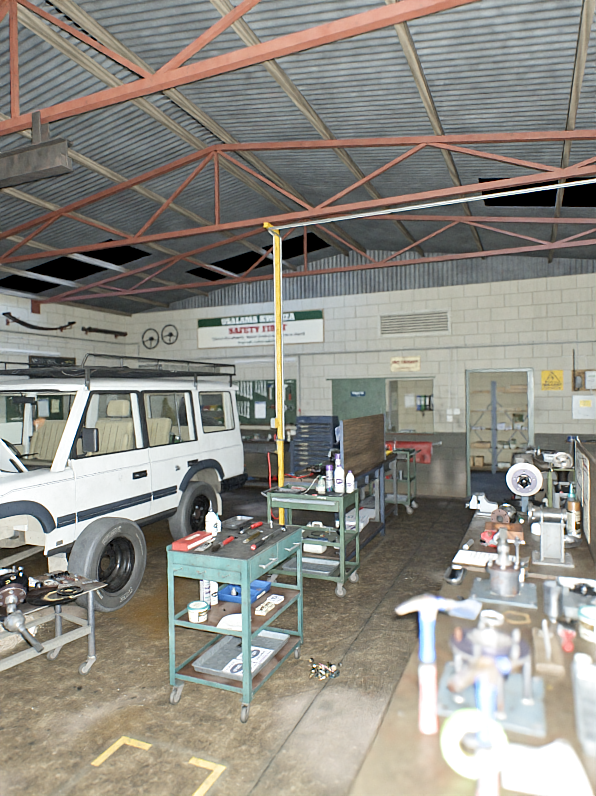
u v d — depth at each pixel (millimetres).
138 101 4417
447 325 8792
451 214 6767
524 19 3002
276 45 2499
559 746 1253
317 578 4616
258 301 10261
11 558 4332
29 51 3819
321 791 2355
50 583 3402
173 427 7405
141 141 5147
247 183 6157
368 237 8522
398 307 9102
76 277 8615
